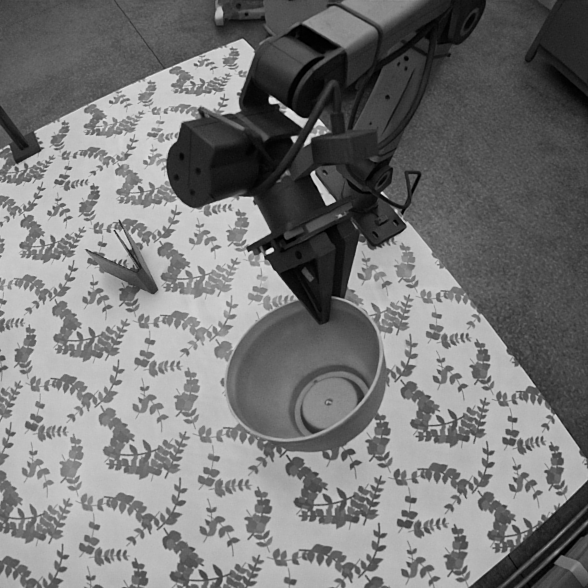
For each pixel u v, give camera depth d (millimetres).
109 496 570
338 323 463
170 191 763
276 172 342
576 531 1193
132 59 2073
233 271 707
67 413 612
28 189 762
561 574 1087
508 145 1910
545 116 2003
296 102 338
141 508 566
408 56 484
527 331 1564
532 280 1645
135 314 675
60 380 630
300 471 594
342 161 333
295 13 1625
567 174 1863
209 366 647
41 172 778
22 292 683
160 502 571
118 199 755
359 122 585
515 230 1731
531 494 582
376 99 547
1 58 2100
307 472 593
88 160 789
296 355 493
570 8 1756
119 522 557
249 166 360
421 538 560
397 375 649
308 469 595
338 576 540
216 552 548
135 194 759
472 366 656
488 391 642
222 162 334
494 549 553
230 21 2201
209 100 850
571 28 1810
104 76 2024
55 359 642
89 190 762
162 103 846
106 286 691
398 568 544
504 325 1571
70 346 651
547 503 577
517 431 618
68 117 832
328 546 555
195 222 740
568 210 1783
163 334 664
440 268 719
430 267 719
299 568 543
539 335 1559
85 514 558
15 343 649
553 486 586
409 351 664
